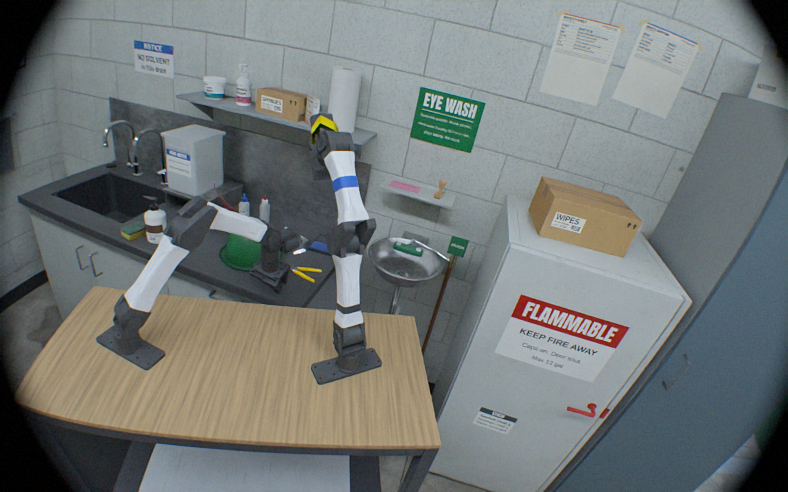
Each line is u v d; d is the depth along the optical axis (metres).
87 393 0.775
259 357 1.004
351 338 0.973
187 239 0.876
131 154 1.883
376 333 1.183
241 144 1.690
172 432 0.761
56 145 1.985
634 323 1.083
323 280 1.399
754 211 0.883
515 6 1.209
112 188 1.816
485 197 1.534
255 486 1.266
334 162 0.883
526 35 1.241
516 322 1.183
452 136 1.452
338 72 1.309
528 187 1.472
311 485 1.319
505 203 1.447
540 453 1.431
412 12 1.296
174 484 1.192
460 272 1.719
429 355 1.990
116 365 0.865
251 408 0.865
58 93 1.853
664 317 1.050
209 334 1.032
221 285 1.273
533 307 1.144
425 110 1.434
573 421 1.313
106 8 1.556
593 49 1.205
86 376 0.812
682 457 1.262
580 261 1.080
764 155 0.879
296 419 0.867
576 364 1.198
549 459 1.435
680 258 1.186
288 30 1.426
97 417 0.734
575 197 1.161
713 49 1.096
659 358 1.137
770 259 0.885
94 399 0.769
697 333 1.034
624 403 1.249
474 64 1.325
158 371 0.885
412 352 1.143
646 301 1.043
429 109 1.428
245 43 1.489
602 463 1.367
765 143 0.881
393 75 1.411
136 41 1.593
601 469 1.384
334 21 1.372
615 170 1.361
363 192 1.645
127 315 0.845
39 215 1.472
